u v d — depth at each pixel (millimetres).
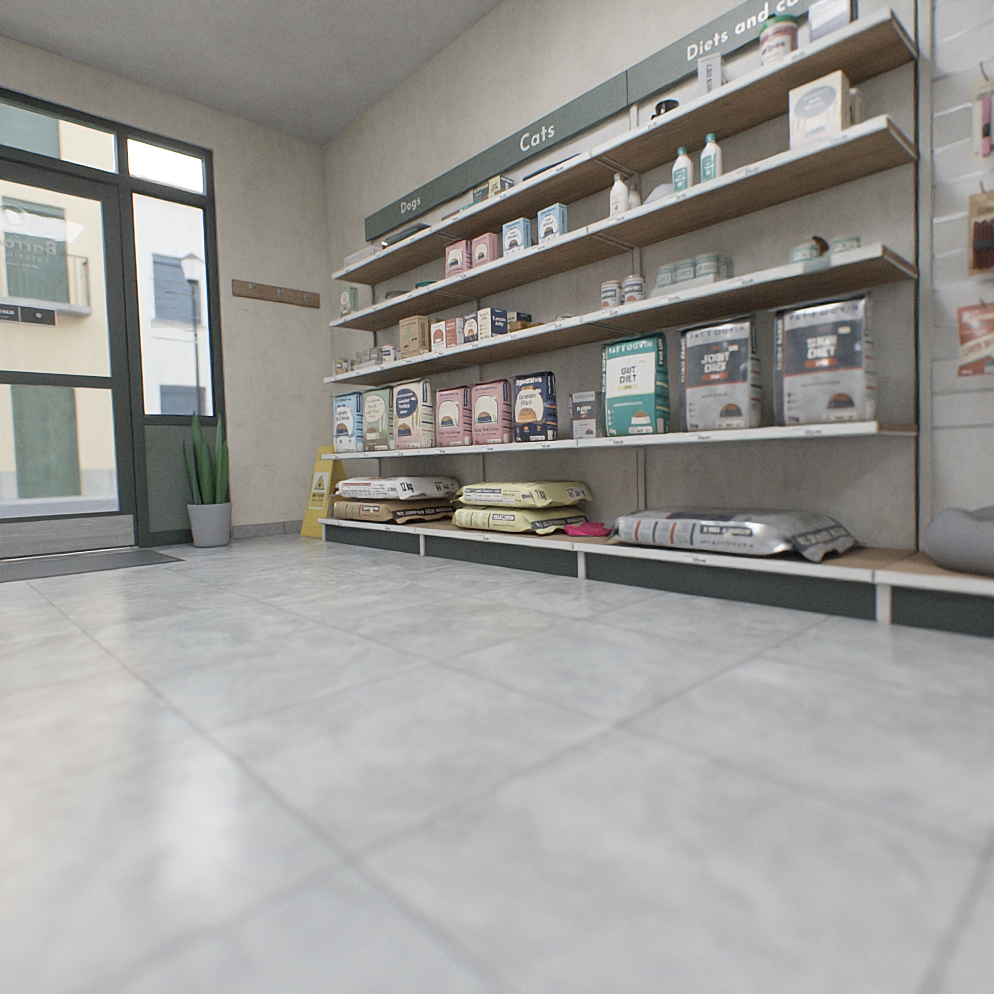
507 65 3110
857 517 2034
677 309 2196
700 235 2377
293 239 4319
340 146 4286
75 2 3026
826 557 1836
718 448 2369
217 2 3054
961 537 1519
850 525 2050
